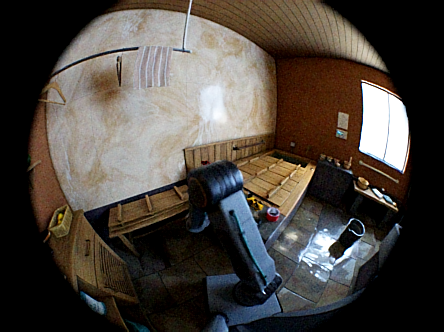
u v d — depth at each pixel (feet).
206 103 3.845
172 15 1.519
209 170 0.794
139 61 1.397
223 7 1.511
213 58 3.283
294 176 4.069
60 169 1.158
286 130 6.892
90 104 1.524
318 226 3.465
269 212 2.566
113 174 2.552
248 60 4.245
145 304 1.092
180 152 3.841
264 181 3.847
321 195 4.948
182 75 2.950
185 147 3.903
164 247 3.141
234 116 4.835
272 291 0.646
